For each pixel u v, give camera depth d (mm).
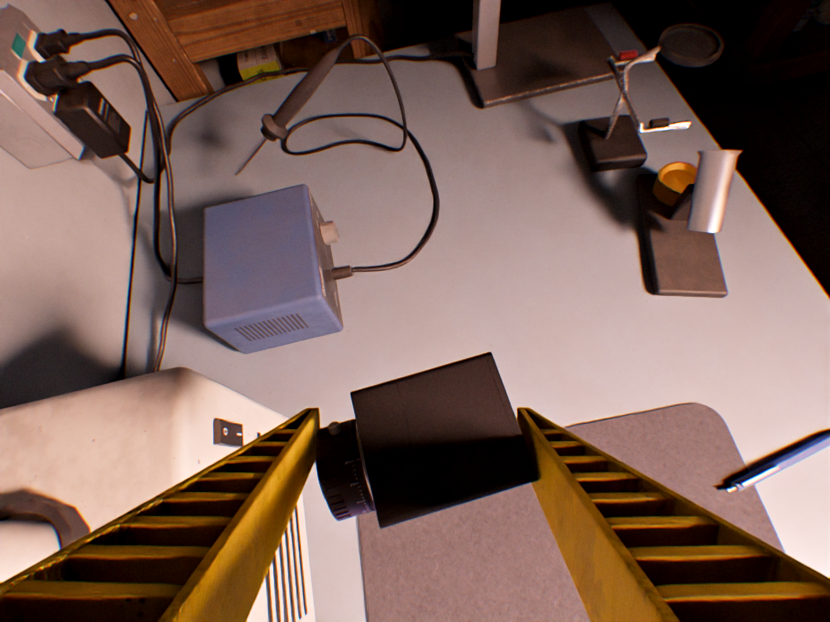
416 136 606
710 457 394
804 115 1636
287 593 320
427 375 124
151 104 422
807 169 1529
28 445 246
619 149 535
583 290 481
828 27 1549
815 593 59
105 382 473
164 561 68
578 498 85
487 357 125
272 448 110
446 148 591
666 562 67
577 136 579
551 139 581
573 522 87
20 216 412
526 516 389
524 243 515
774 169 1542
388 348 474
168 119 674
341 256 532
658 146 559
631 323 460
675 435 405
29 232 419
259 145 507
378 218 551
